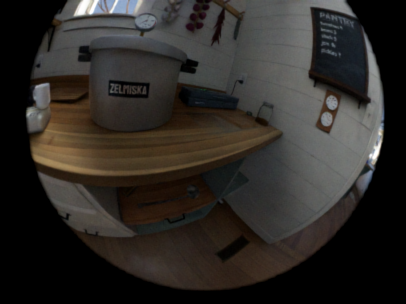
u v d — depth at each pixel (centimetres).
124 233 20.2
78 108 20.7
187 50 65.9
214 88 90.3
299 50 42.9
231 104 71.5
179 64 29.6
